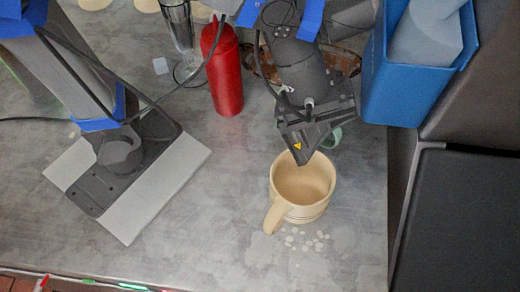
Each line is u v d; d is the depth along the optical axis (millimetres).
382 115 530
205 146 642
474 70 423
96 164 617
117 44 765
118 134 503
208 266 562
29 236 586
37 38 355
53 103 700
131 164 587
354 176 626
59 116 687
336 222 591
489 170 540
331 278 552
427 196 560
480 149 978
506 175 539
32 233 588
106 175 608
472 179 546
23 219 599
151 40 769
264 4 356
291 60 438
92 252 574
